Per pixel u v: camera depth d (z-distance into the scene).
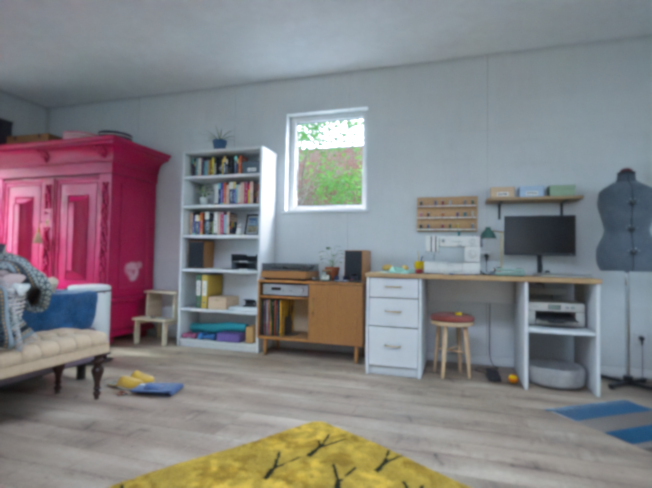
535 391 2.807
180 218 4.477
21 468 1.679
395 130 3.819
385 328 3.138
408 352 3.081
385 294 3.149
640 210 2.914
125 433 2.027
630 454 1.900
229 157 4.234
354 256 3.605
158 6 2.992
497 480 1.653
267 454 1.807
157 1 2.934
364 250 3.614
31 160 4.254
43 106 5.047
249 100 4.284
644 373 3.164
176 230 4.486
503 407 2.486
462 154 3.635
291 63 3.830
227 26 3.235
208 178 4.057
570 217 3.223
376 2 2.900
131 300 4.213
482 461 1.808
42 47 3.616
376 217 3.840
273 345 4.083
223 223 4.048
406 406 2.473
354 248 3.890
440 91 3.712
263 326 3.723
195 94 4.483
